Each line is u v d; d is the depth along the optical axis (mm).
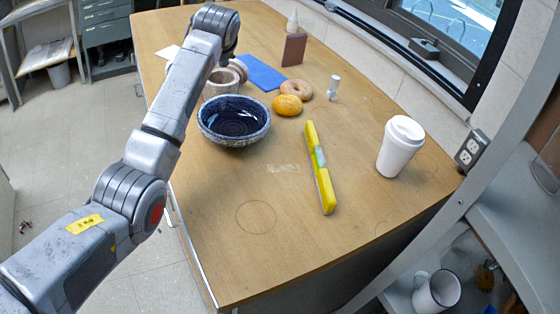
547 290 229
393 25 976
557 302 213
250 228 506
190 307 1196
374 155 679
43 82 2237
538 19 358
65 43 2147
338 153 665
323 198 547
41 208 1366
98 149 1752
